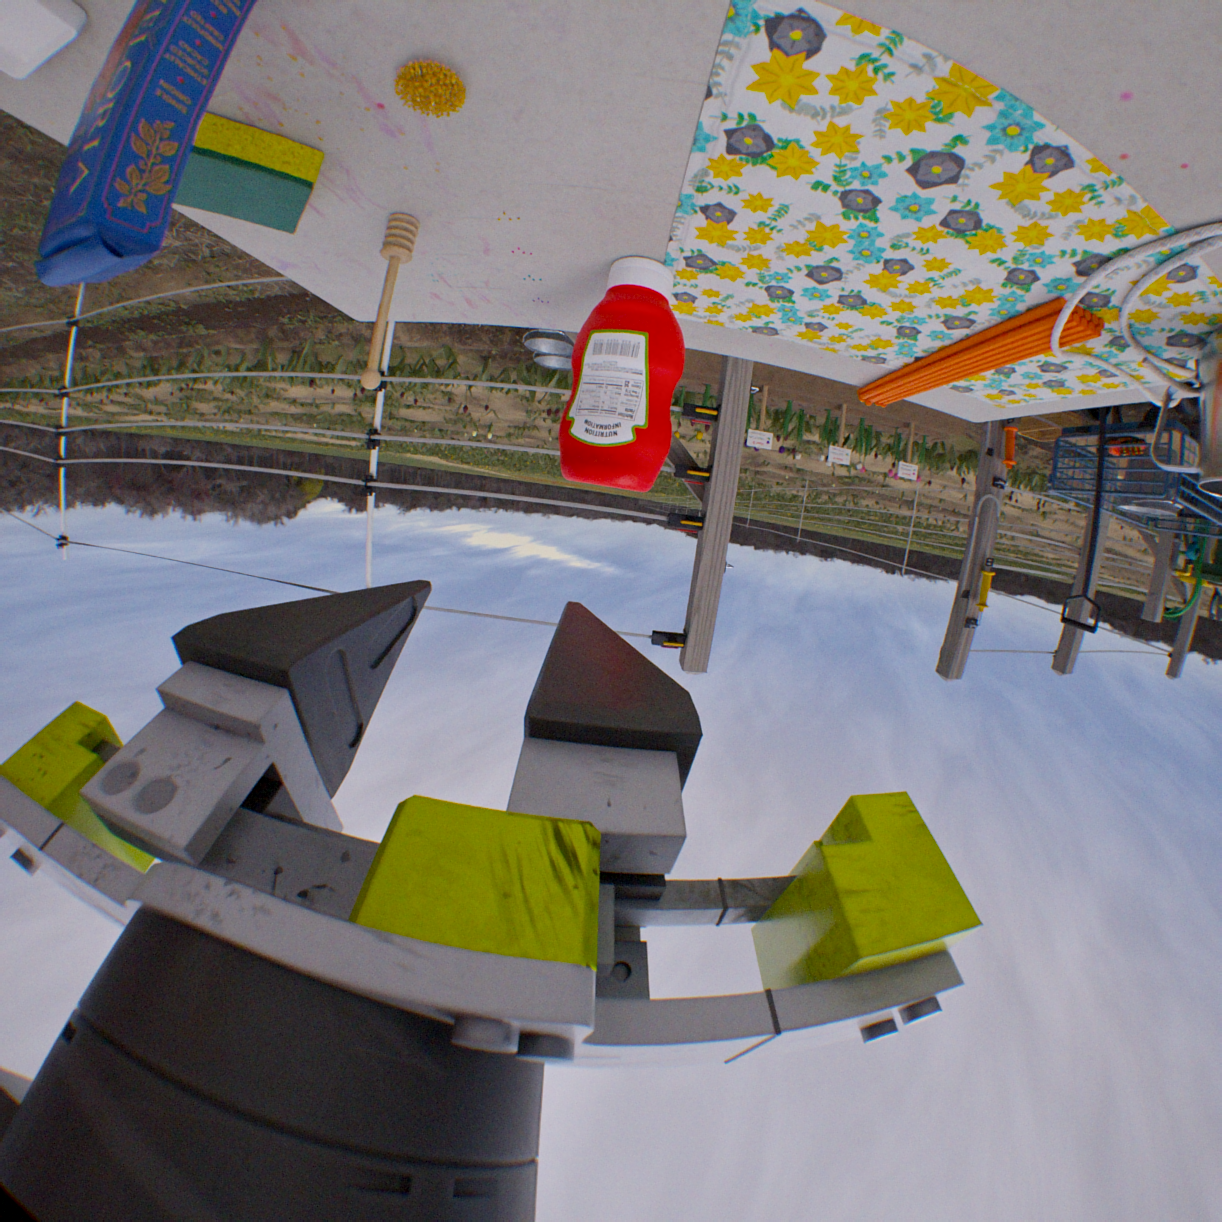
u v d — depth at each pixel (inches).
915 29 2.51
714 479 52.20
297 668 2.17
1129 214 3.54
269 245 8.04
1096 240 4.44
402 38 3.15
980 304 7.98
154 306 52.44
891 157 4.70
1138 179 2.90
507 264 10.30
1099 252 4.66
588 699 2.44
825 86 3.75
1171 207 2.94
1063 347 7.57
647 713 2.39
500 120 5.01
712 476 52.13
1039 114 2.87
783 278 9.44
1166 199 2.88
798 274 9.10
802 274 9.06
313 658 2.34
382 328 8.26
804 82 3.77
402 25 2.94
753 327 12.91
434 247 9.26
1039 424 76.19
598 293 11.93
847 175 5.40
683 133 5.20
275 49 2.71
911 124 3.94
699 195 6.77
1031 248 5.46
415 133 5.11
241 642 2.10
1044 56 2.10
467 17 3.00
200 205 4.74
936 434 103.80
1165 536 58.02
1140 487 42.22
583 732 2.25
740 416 51.13
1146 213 3.32
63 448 43.45
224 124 3.59
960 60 2.68
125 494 1527.45
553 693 2.44
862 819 2.01
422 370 117.19
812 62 3.41
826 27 2.85
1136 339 6.41
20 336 45.12
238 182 4.48
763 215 7.07
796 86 3.87
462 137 5.35
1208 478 5.09
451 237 8.80
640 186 6.73
